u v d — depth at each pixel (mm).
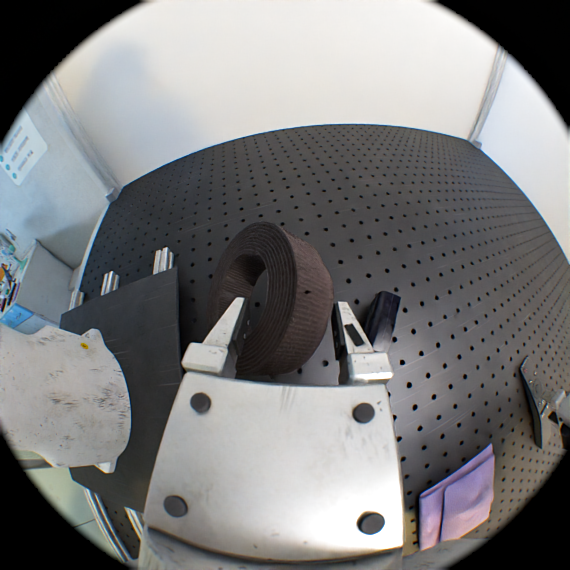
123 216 318
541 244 213
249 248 114
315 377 176
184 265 241
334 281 215
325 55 229
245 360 92
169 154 372
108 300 200
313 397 50
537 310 161
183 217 283
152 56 141
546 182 189
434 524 68
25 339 61
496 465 87
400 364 181
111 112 203
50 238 698
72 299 217
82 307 200
